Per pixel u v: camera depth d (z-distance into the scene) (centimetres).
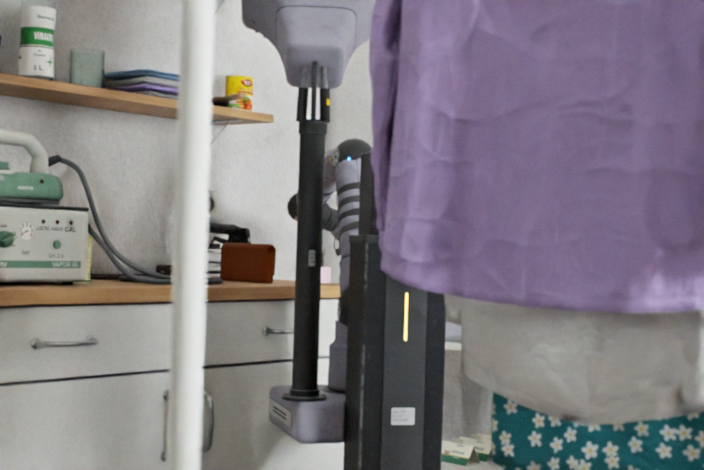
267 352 268.2
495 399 157.4
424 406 222.8
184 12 87.3
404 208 138.9
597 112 128.0
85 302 226.7
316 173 231.8
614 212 126.5
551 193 130.8
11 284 234.5
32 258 229.8
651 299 124.1
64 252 235.7
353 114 361.6
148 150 311.8
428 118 139.2
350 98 362.5
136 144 308.6
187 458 86.5
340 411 227.9
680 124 122.8
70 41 291.6
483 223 137.1
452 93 138.8
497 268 135.8
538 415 153.3
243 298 260.4
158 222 314.9
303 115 232.9
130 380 237.0
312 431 226.4
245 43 339.5
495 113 136.7
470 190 138.8
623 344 138.2
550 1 131.5
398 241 139.0
